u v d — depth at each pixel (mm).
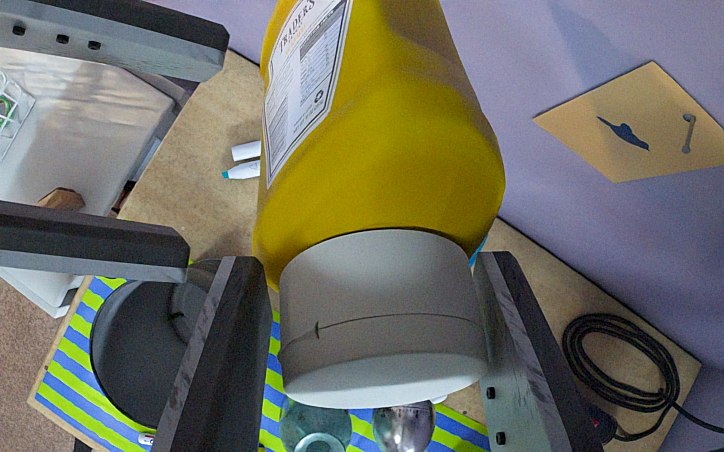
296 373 81
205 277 318
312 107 109
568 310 524
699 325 427
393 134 85
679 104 176
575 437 60
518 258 516
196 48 86
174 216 470
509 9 194
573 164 296
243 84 482
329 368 78
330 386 88
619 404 526
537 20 189
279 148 120
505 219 516
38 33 76
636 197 281
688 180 223
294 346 84
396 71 93
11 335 1250
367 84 94
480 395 507
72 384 448
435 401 390
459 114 91
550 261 522
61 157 593
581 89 216
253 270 100
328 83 107
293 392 90
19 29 71
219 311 87
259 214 117
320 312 82
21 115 582
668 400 456
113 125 604
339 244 87
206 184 475
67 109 595
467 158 91
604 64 188
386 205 87
